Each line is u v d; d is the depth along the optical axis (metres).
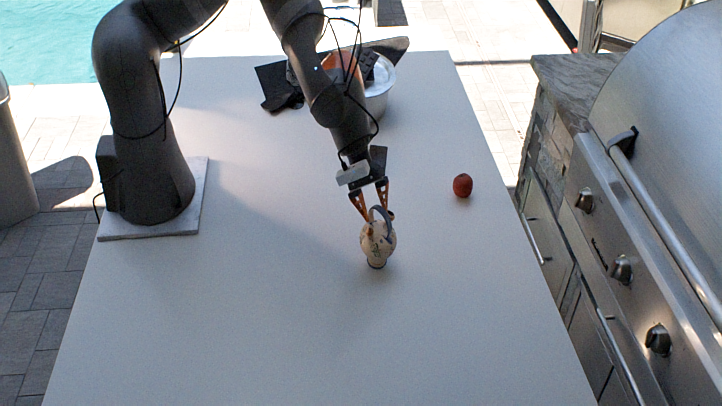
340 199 1.603
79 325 1.285
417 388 1.193
